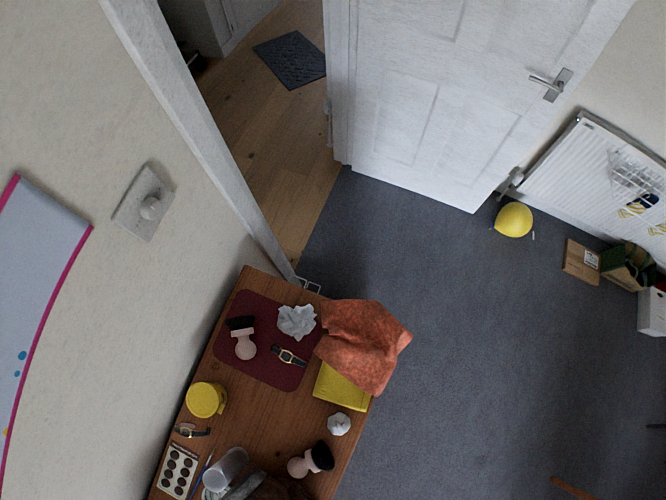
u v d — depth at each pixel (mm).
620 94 811
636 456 1102
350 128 1501
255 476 500
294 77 2097
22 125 174
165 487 550
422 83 1037
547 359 1386
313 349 668
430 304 1521
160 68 288
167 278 485
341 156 1767
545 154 1255
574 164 1179
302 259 1624
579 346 1393
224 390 632
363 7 819
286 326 683
